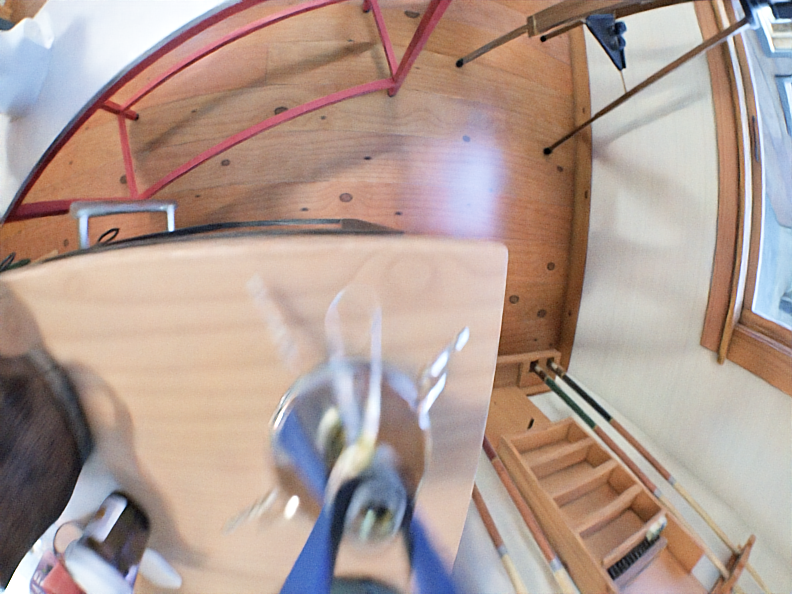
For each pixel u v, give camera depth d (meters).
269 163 0.942
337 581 0.238
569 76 1.069
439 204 1.105
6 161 0.151
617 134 0.905
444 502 0.245
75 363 0.144
